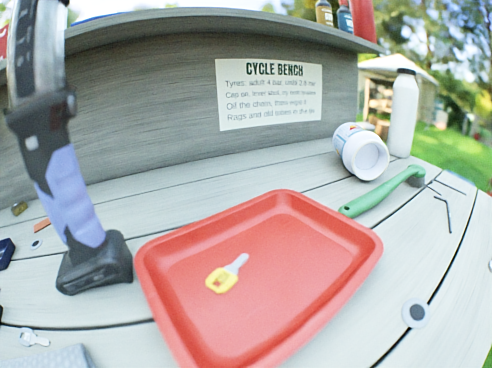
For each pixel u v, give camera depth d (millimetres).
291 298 149
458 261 131
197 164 437
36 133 93
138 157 401
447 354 52
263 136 498
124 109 350
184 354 93
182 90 382
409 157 430
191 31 328
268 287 162
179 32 322
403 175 265
